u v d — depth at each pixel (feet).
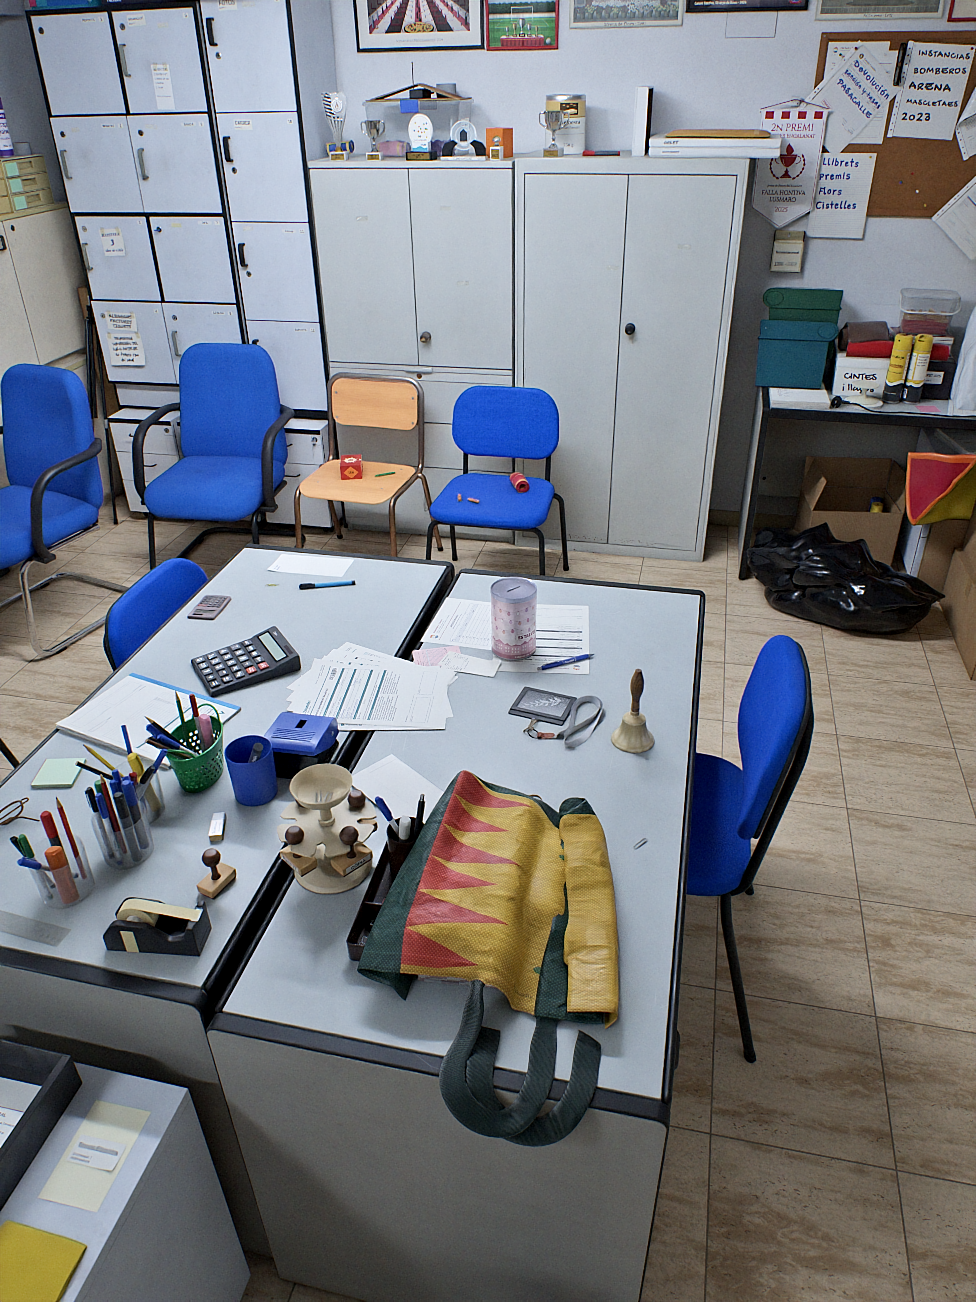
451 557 13.465
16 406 11.463
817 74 10.944
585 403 12.368
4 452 11.765
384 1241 4.808
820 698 10.326
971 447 11.515
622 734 5.733
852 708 10.155
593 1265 4.442
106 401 14.625
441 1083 3.859
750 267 12.282
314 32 11.366
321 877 4.804
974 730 9.781
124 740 5.847
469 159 11.191
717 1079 6.452
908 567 12.430
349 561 7.995
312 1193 4.704
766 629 11.608
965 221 11.375
